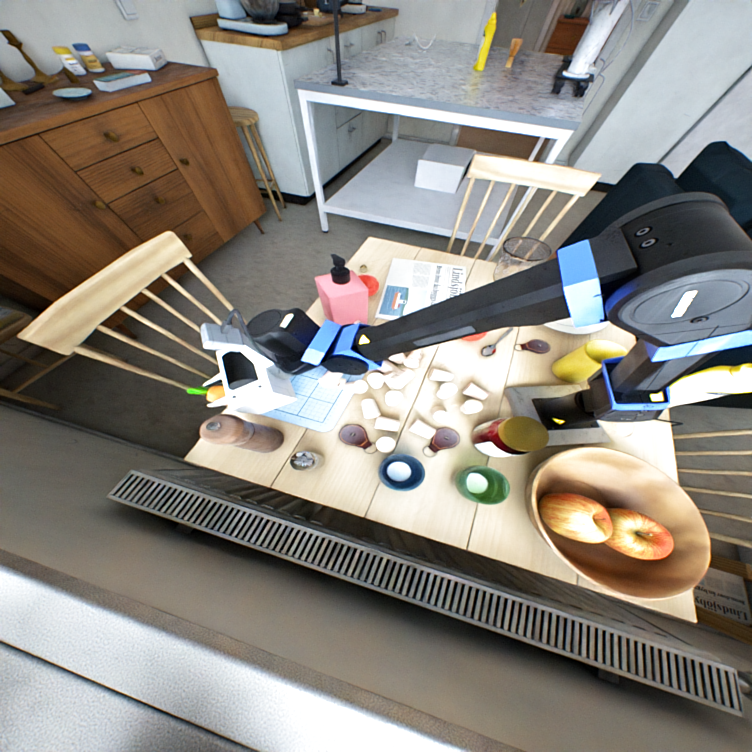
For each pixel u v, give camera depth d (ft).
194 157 3.970
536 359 1.807
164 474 1.561
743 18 4.869
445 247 6.276
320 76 3.986
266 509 1.463
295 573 1.368
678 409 4.300
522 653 1.247
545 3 14.095
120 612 0.653
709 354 0.666
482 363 1.770
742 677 1.229
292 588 1.217
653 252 0.451
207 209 4.511
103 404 3.921
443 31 6.908
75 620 0.636
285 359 1.133
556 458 1.297
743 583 2.991
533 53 5.497
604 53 6.520
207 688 0.589
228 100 5.156
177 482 1.501
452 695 0.862
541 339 1.901
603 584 0.989
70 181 2.926
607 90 7.066
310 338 1.012
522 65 4.910
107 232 3.416
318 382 1.631
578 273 0.516
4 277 2.845
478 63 4.474
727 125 6.019
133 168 3.360
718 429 4.147
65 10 3.182
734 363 2.636
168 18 4.016
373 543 1.419
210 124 3.973
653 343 0.587
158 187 3.715
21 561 0.722
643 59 5.871
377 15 5.948
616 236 0.508
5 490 1.334
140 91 3.105
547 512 1.183
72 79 3.115
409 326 0.818
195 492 1.439
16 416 3.231
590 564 1.132
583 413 1.267
